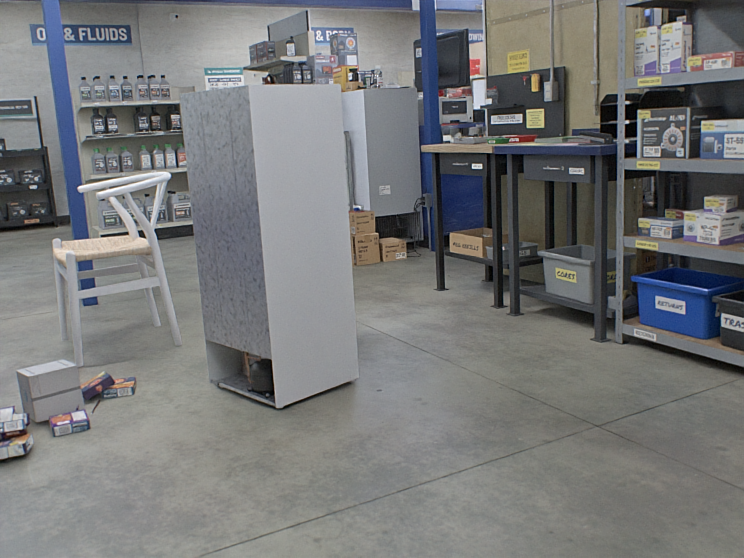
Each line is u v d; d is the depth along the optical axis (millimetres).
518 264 3936
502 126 4602
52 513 2127
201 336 3904
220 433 2633
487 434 2503
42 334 4120
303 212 2778
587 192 4098
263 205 2646
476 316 4000
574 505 2018
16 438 2554
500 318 3934
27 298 5097
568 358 3232
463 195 6190
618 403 2704
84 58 9492
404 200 6062
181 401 2969
